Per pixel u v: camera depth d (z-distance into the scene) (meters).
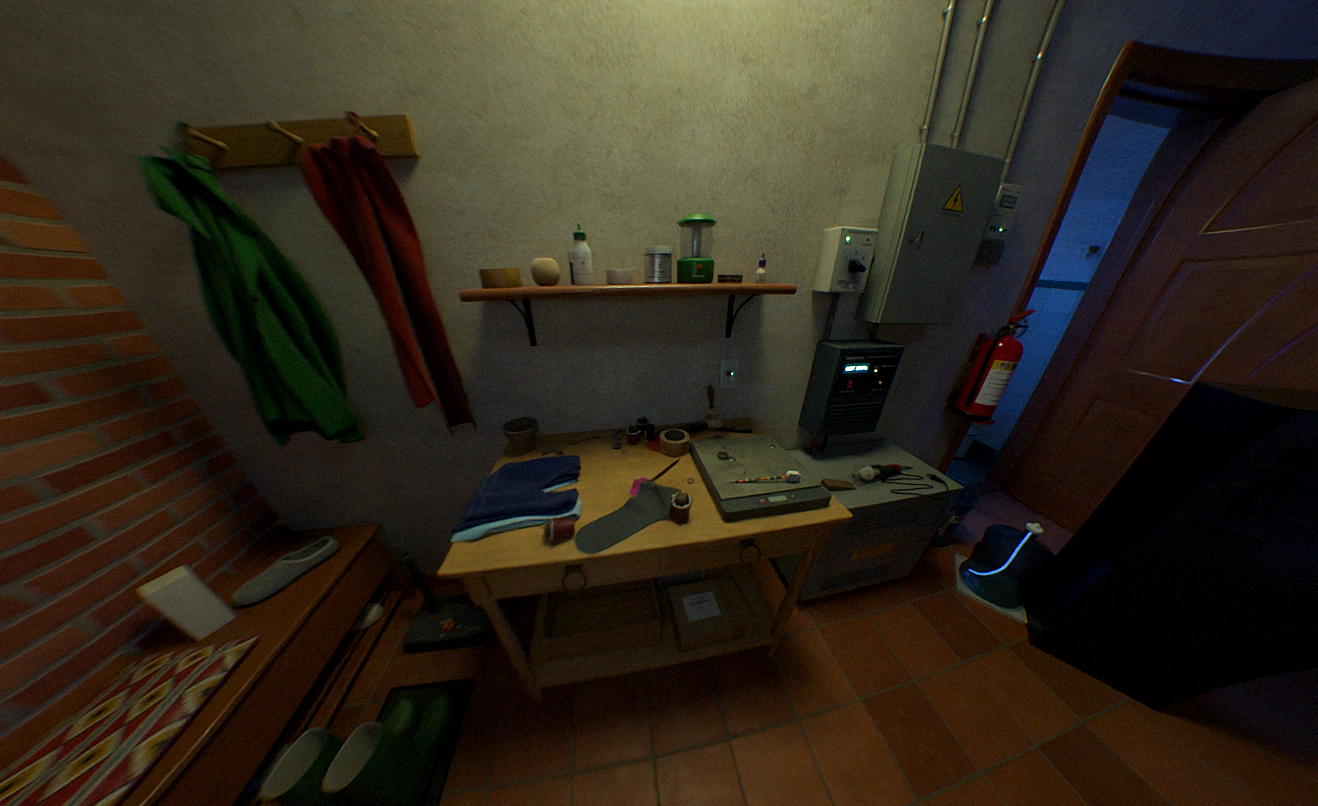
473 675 1.012
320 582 0.870
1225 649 0.680
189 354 0.772
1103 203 1.354
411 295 0.761
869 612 1.186
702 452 0.884
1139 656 0.795
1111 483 1.309
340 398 0.830
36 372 0.558
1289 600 0.604
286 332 0.719
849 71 0.721
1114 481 1.298
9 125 0.529
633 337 0.972
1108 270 1.270
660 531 0.661
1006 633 1.056
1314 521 0.554
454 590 1.311
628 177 0.772
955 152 0.750
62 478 0.580
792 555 1.221
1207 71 0.816
